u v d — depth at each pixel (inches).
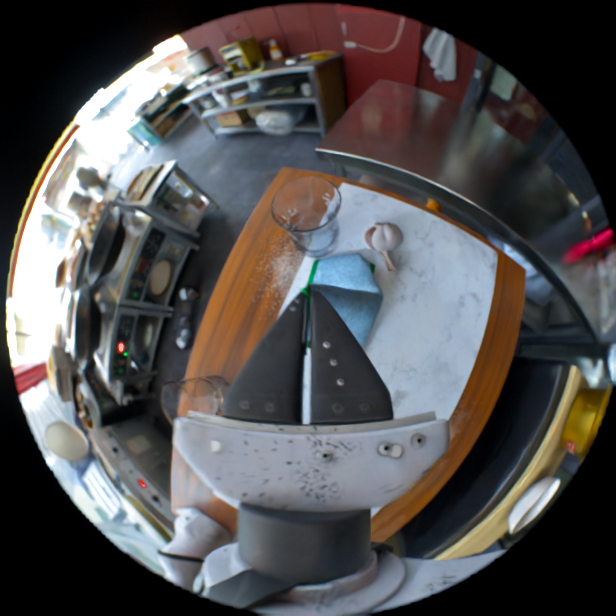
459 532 4.90
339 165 15.23
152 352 47.22
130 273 32.60
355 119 12.93
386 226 9.01
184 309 47.48
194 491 11.05
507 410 9.85
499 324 8.99
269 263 11.88
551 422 4.81
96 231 29.45
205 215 53.85
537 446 4.84
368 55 18.70
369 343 10.29
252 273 12.00
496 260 9.29
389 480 2.02
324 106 36.83
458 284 9.72
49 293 81.24
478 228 22.95
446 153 11.09
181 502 11.15
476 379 8.95
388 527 8.13
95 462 26.23
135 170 79.79
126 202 33.06
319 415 3.01
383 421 3.02
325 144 12.92
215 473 2.15
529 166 8.91
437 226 10.27
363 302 7.85
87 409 26.89
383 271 10.58
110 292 32.36
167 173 29.98
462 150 10.83
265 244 12.09
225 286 12.25
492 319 9.14
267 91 37.33
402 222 10.68
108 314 31.68
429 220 10.40
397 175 12.36
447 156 11.05
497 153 10.03
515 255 18.01
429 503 11.11
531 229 9.01
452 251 9.96
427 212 10.47
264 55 24.28
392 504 8.59
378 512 8.63
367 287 9.88
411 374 9.69
